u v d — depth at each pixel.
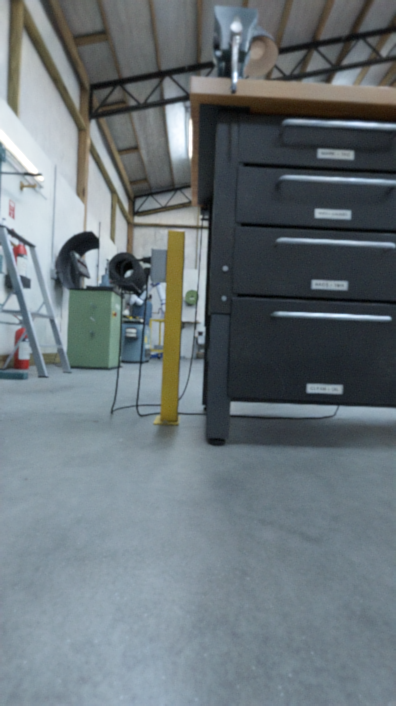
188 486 0.585
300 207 0.826
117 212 7.083
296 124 0.787
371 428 1.123
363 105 0.792
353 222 0.828
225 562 0.380
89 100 4.705
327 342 0.831
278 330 0.829
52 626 0.284
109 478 0.606
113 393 1.687
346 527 0.469
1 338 2.823
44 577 0.343
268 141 0.823
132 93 5.160
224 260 0.827
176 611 0.306
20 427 0.939
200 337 7.847
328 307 0.830
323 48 5.056
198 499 0.536
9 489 0.543
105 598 0.318
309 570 0.372
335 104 0.792
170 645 0.271
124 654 0.261
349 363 0.833
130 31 4.194
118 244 7.280
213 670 0.251
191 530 0.444
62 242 4.003
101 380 2.286
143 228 8.279
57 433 0.893
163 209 8.171
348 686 0.243
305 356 0.831
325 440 0.940
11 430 0.904
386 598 0.334
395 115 0.820
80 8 3.801
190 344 8.203
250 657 0.263
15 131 2.901
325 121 0.824
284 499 0.550
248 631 0.287
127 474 0.628
